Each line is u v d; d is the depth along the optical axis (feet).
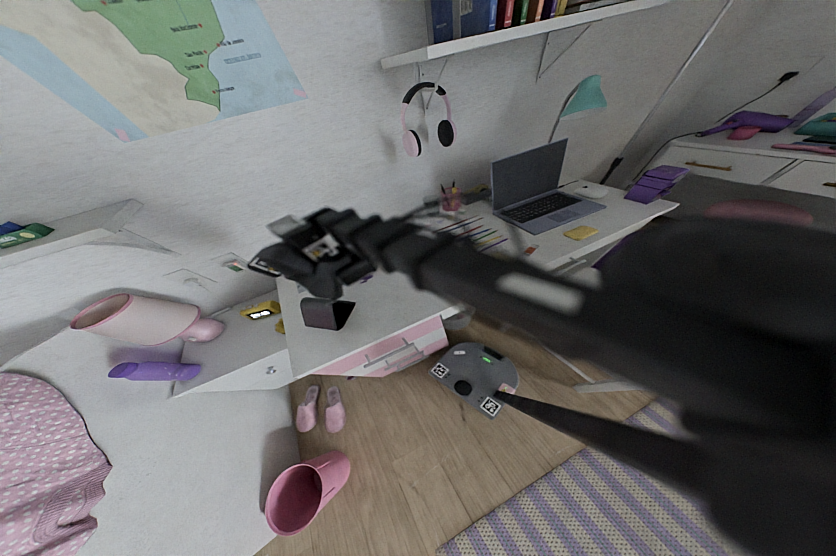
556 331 0.372
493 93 2.173
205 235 2.113
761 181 2.859
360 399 3.433
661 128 3.961
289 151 1.846
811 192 2.619
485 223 2.560
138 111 1.344
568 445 2.668
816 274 0.326
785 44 2.772
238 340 2.519
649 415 2.729
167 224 1.903
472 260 0.489
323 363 1.635
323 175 2.122
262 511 2.225
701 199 4.256
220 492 2.039
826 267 0.338
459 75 1.920
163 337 2.092
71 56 1.115
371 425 3.159
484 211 2.745
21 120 1.203
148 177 1.607
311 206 2.331
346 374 2.293
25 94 1.147
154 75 1.264
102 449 1.618
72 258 1.814
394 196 2.683
